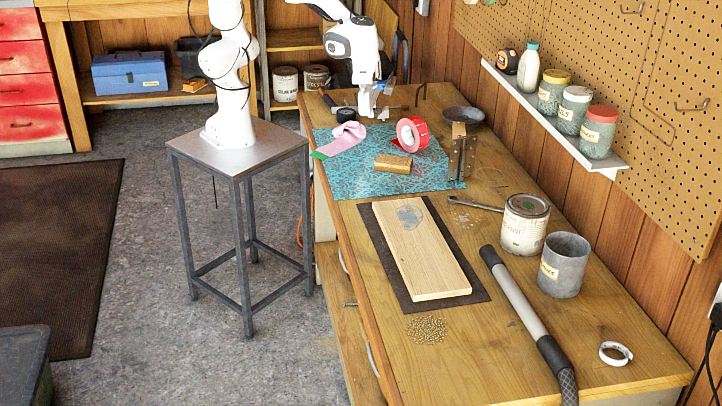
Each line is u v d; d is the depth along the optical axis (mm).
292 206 3452
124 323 2689
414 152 2080
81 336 2615
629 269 1516
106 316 2722
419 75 3021
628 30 1384
